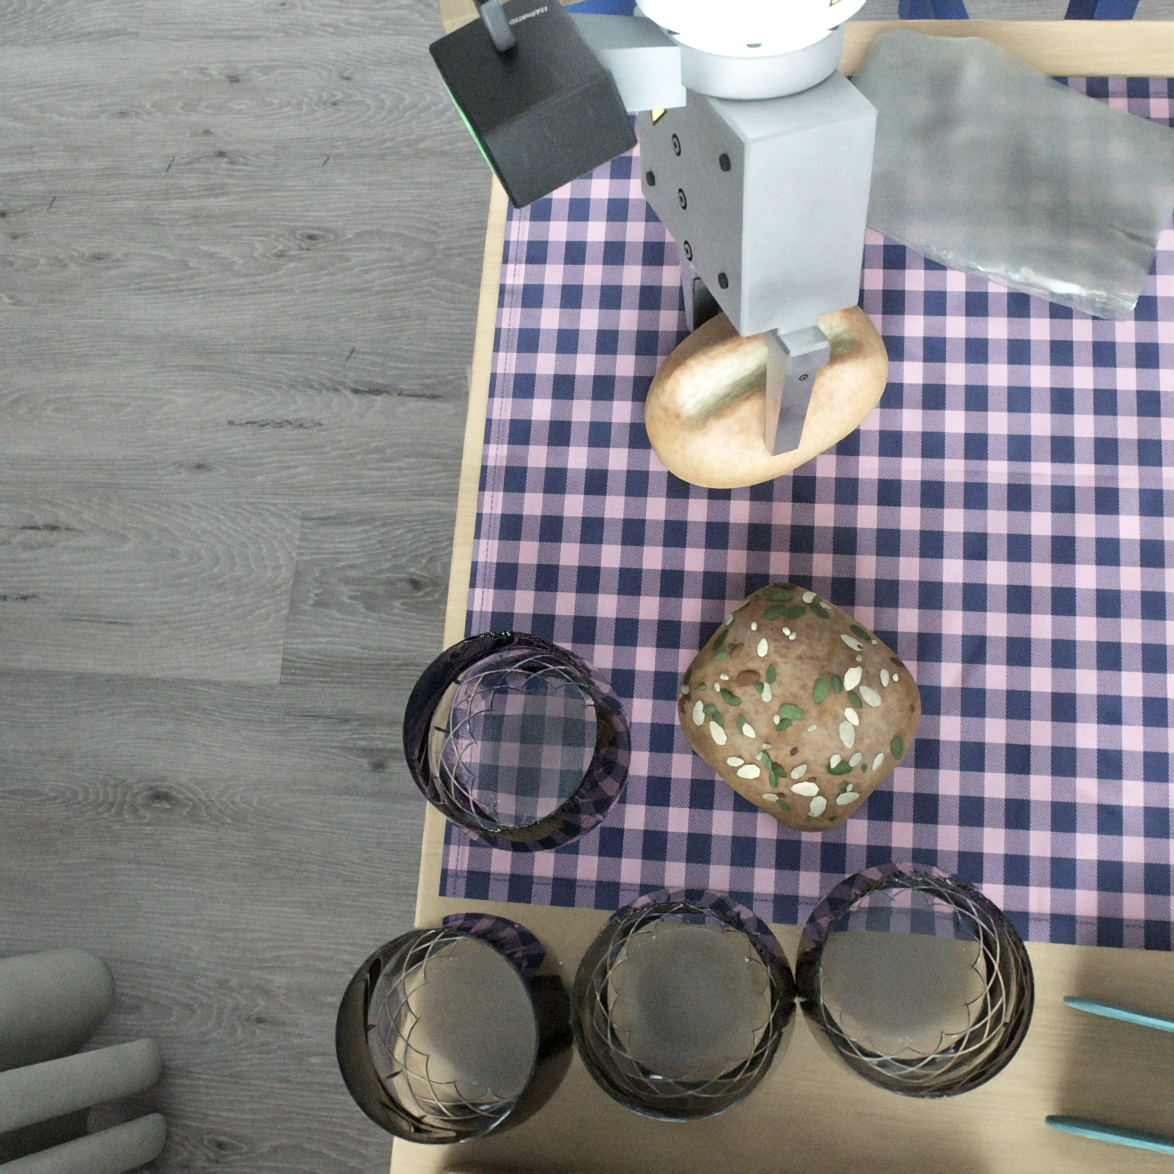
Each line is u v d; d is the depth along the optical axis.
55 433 1.498
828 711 0.522
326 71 1.565
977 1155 0.523
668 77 0.448
